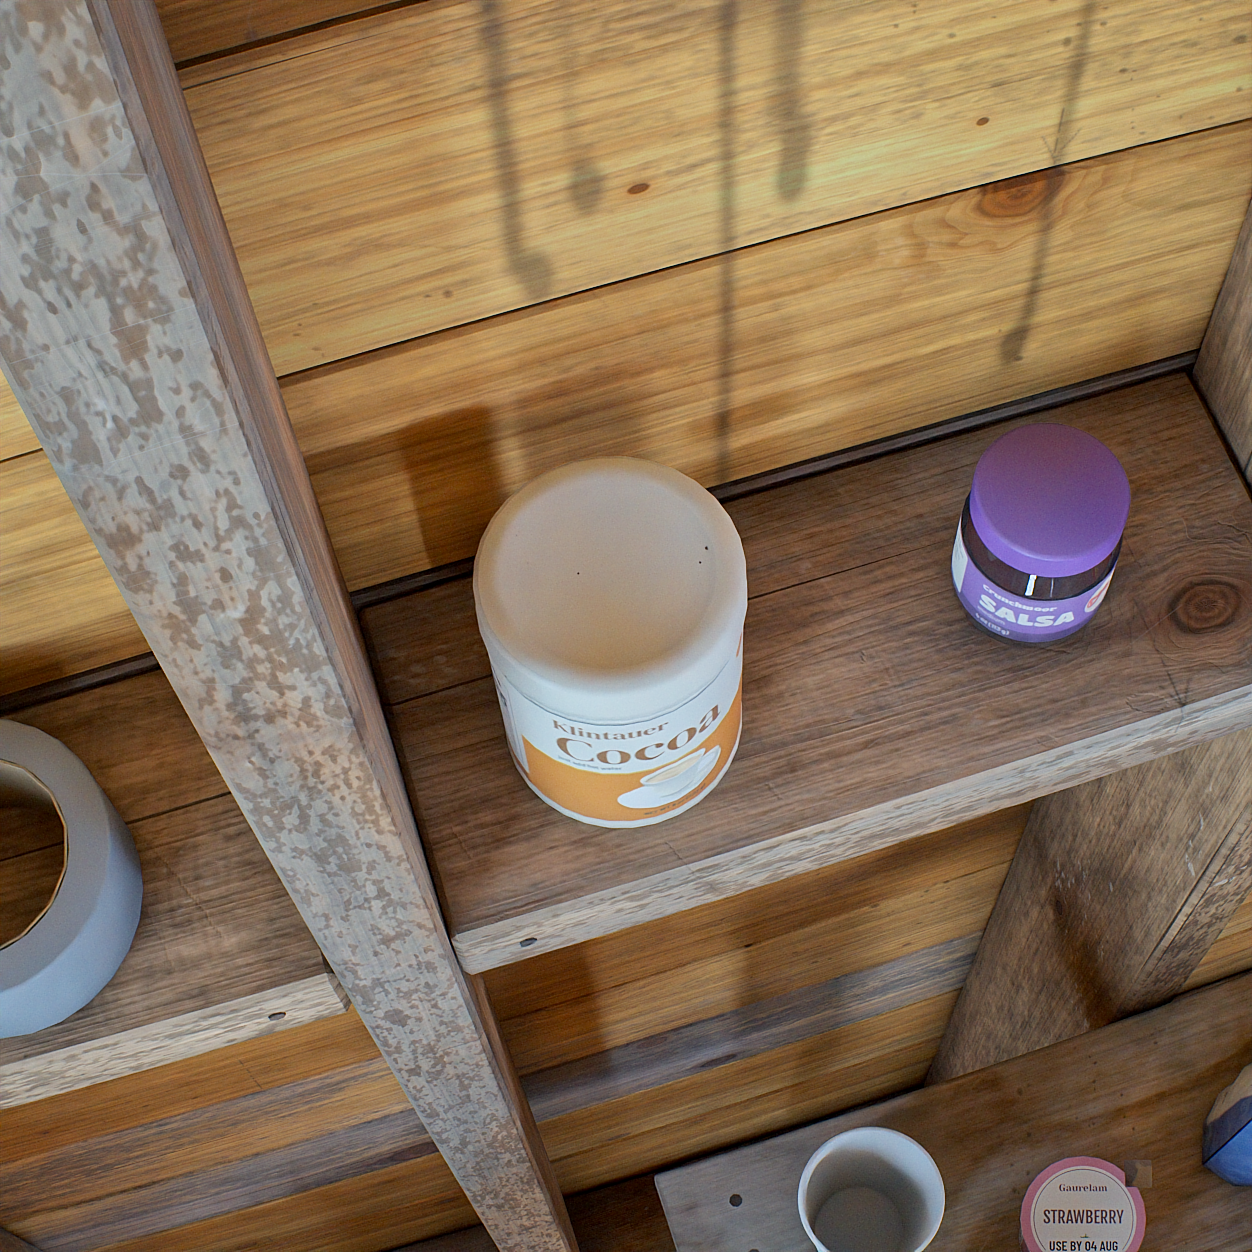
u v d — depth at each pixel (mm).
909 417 830
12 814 790
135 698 811
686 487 704
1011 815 1325
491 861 774
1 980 710
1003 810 1310
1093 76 664
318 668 539
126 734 804
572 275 678
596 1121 1714
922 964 1582
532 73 586
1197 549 820
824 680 801
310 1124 1469
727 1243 1190
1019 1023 1512
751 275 710
